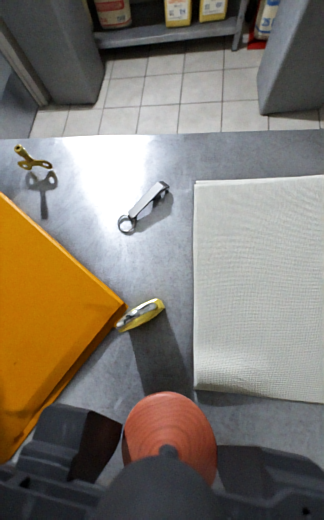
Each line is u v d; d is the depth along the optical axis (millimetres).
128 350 222
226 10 1376
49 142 319
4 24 1192
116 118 1452
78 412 112
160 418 155
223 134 274
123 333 228
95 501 88
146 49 1589
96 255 257
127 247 253
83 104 1538
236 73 1391
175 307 226
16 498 84
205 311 217
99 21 1555
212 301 218
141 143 291
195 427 152
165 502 58
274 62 1064
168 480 68
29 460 98
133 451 153
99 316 225
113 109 1478
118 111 1466
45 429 110
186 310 224
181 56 1510
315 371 190
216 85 1390
